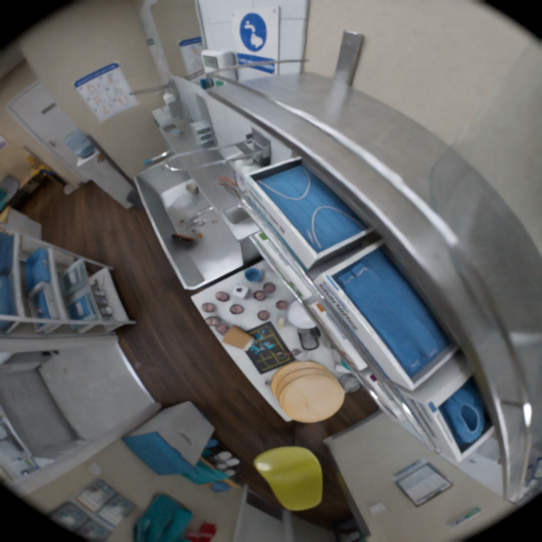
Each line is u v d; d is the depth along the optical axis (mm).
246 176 315
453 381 202
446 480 323
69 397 1369
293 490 762
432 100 105
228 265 1275
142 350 1643
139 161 1354
